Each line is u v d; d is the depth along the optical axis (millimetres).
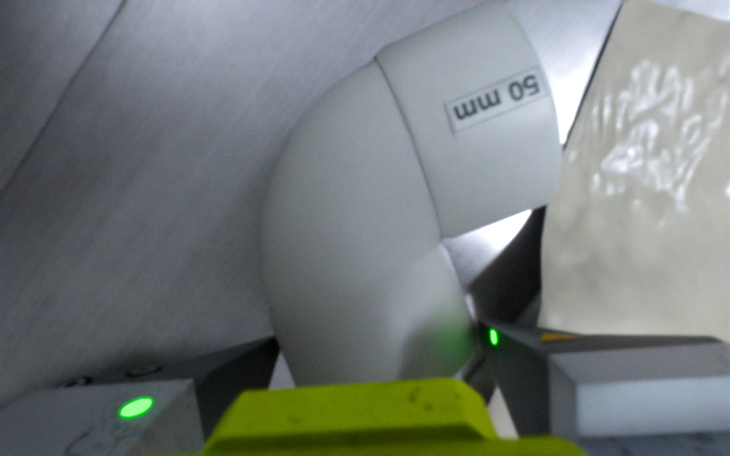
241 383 106
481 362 183
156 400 75
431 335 117
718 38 155
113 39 188
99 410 73
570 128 169
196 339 198
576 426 67
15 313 209
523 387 93
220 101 185
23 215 203
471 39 106
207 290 195
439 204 115
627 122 162
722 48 155
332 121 115
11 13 149
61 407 76
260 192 187
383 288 113
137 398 76
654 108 159
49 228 202
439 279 124
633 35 159
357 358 113
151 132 190
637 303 140
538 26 166
